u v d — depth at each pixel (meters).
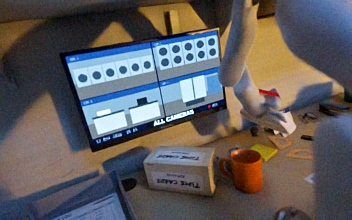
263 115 0.704
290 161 0.683
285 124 0.655
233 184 0.625
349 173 0.184
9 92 0.591
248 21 0.500
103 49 0.591
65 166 0.693
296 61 1.003
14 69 0.584
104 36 0.654
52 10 0.513
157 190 0.658
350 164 0.182
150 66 0.653
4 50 0.567
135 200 0.633
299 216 0.411
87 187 0.665
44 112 0.635
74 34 0.622
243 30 0.518
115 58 0.608
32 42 0.587
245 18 0.494
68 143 0.681
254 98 0.673
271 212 0.511
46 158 0.665
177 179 0.615
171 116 0.719
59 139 0.668
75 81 0.580
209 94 0.761
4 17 0.496
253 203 0.546
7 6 0.416
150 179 0.655
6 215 0.656
